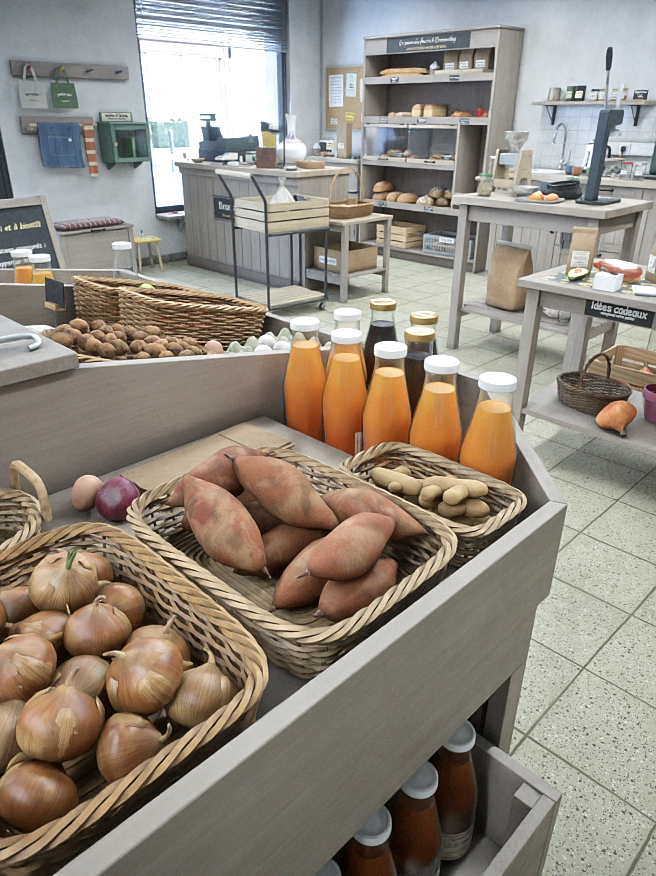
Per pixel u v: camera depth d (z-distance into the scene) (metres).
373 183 6.764
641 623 1.896
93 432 1.022
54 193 5.498
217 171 4.392
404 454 1.014
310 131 7.188
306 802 0.608
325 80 7.004
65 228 5.278
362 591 0.712
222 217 5.752
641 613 1.934
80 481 0.935
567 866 1.281
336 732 0.605
